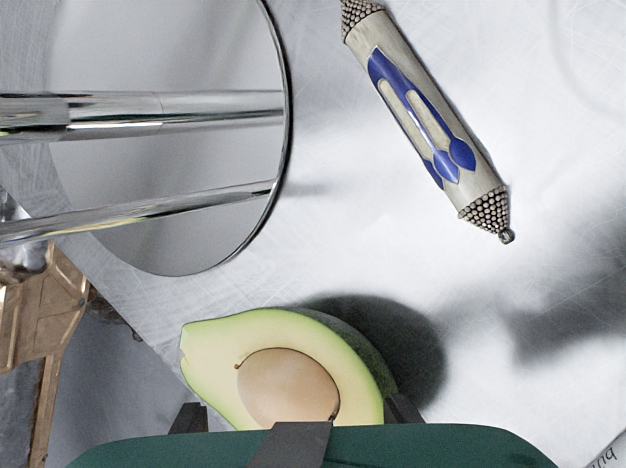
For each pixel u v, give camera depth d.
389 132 0.273
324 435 0.139
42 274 1.475
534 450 0.134
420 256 0.278
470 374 0.277
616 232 0.233
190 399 1.735
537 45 0.234
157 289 0.376
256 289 0.334
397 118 0.259
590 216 0.236
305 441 0.134
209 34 0.308
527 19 0.233
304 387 0.270
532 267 0.252
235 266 0.338
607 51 0.222
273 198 0.315
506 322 0.263
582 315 0.246
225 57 0.306
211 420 1.707
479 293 0.267
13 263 1.447
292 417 0.271
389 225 0.283
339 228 0.298
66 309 1.576
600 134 0.229
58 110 0.290
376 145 0.278
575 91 0.230
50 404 1.674
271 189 0.308
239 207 0.322
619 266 0.235
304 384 0.270
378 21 0.257
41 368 1.619
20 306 1.437
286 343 0.285
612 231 0.233
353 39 0.262
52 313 1.546
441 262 0.273
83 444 2.070
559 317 0.251
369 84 0.273
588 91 0.228
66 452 2.137
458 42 0.249
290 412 0.271
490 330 0.268
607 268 0.237
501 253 0.258
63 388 2.063
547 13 0.229
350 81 0.278
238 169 0.317
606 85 0.224
